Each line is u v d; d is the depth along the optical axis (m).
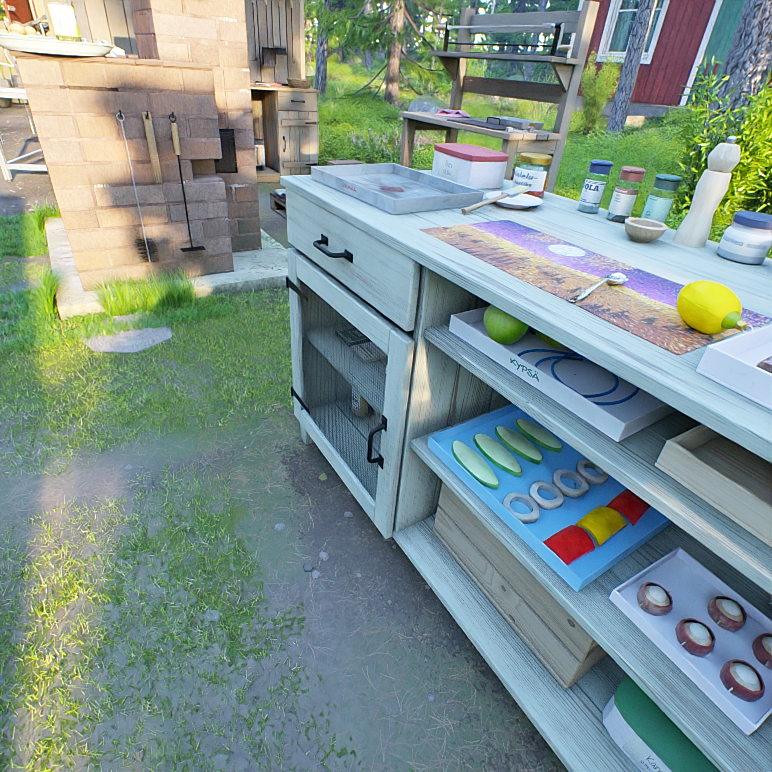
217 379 1.818
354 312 0.983
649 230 0.842
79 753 0.835
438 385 0.941
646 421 0.633
